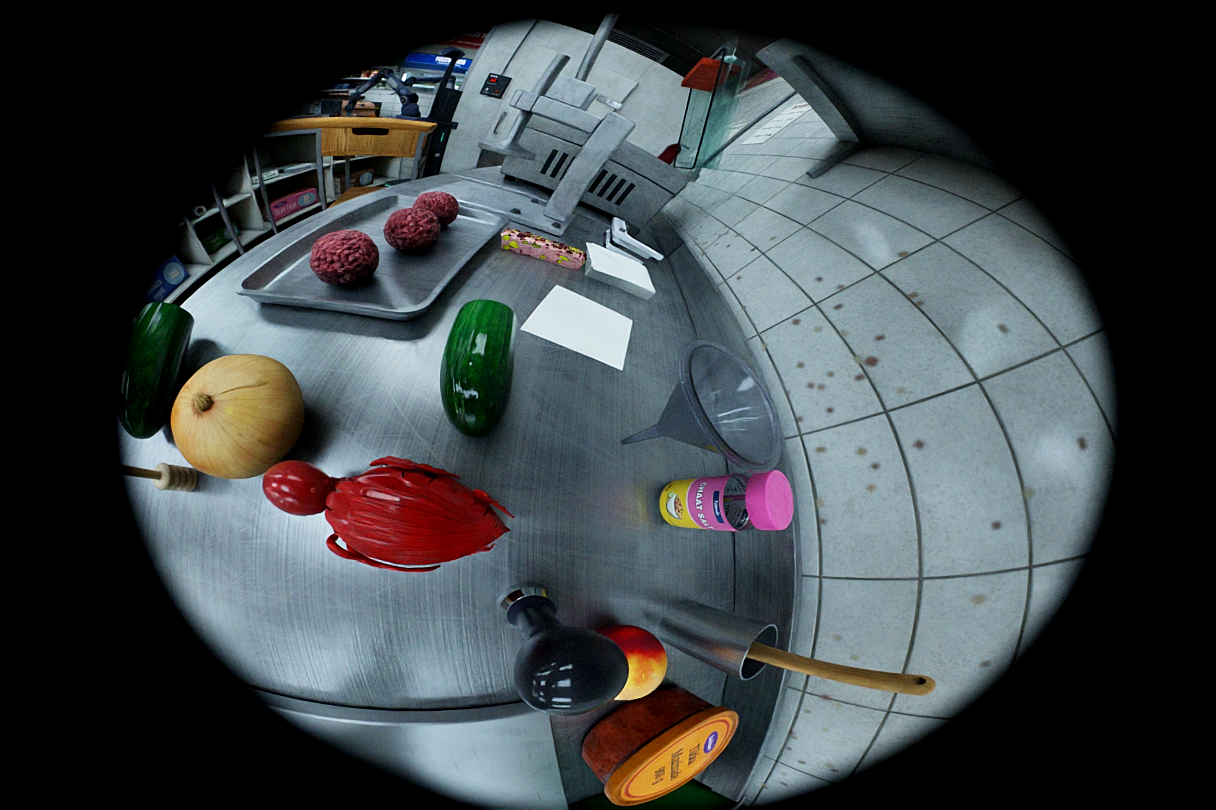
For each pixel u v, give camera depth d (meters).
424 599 0.087
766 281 0.308
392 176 0.882
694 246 0.505
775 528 0.122
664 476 0.230
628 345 0.285
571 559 0.150
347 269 0.097
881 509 0.140
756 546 0.220
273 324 0.074
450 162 1.006
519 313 0.215
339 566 0.068
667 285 0.456
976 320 0.075
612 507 0.187
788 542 0.192
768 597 0.178
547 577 0.135
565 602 0.131
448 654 0.072
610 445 0.211
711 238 0.448
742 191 0.362
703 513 0.160
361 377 0.117
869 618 0.096
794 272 0.263
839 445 0.195
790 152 0.215
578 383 0.220
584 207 0.490
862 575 0.126
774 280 0.295
